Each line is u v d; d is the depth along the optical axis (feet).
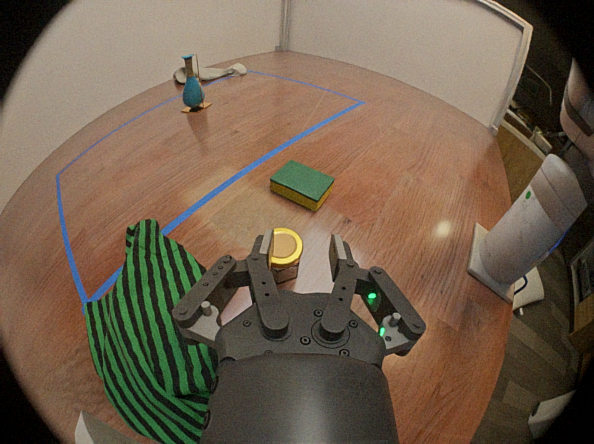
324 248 0.935
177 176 1.149
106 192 1.051
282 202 1.074
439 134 1.781
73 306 0.619
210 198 1.060
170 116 1.632
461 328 0.725
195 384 0.513
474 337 0.693
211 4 1.983
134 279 0.668
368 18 2.421
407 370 0.636
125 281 0.639
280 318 0.316
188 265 0.827
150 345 0.561
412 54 2.483
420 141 1.612
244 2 2.325
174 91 2.068
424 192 1.213
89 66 1.281
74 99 1.370
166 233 0.918
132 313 0.582
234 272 0.459
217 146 1.336
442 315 0.766
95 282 0.718
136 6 1.187
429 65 2.439
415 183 1.255
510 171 3.465
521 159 3.092
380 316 0.421
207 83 2.182
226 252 0.890
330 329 0.304
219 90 2.002
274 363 0.199
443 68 2.323
